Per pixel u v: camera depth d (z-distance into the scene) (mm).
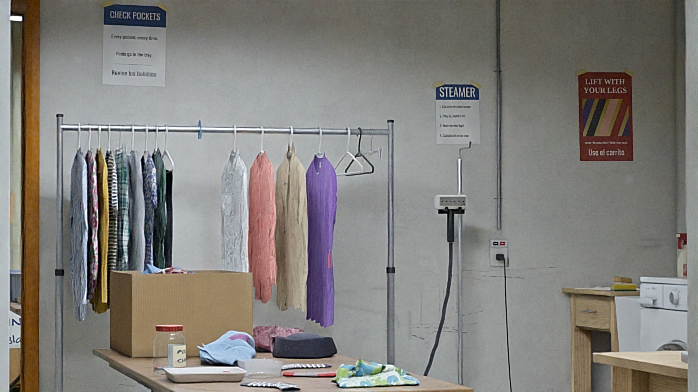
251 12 7840
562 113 8233
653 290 6981
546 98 8213
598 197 8273
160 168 7171
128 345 5602
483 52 8133
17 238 12837
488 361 8107
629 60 8331
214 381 4627
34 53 7562
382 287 7977
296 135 7884
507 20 8169
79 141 7264
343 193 7937
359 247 7952
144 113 7701
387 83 8004
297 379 4717
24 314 7543
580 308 8069
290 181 7440
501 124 8150
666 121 8376
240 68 7821
